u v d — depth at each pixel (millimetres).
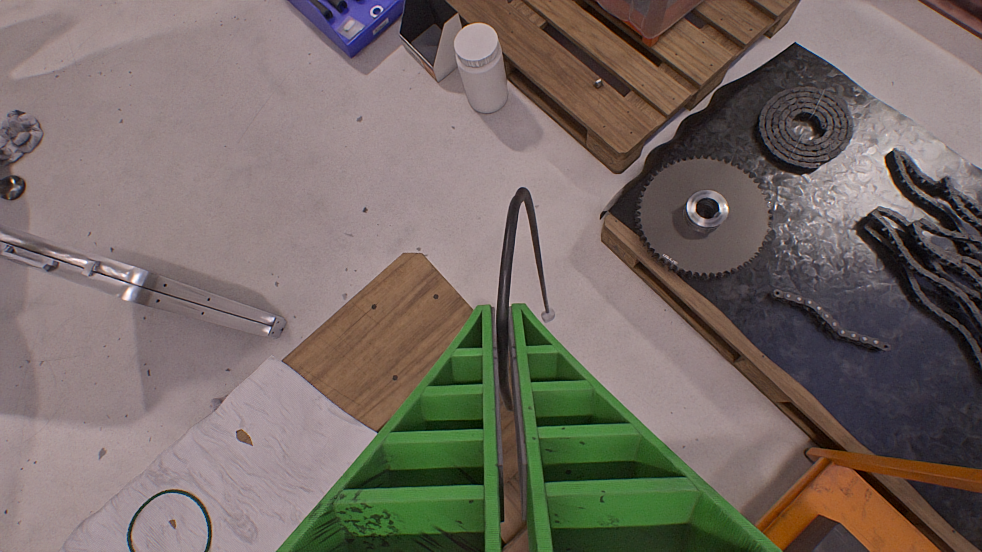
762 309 1375
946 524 1198
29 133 2021
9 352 1825
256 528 588
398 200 1769
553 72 1650
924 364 1288
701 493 94
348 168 1829
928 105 1602
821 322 1341
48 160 2024
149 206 1903
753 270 1404
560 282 1618
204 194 1884
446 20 1806
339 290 1713
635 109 1577
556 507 96
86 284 1153
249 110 1953
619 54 1634
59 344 1806
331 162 1845
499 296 143
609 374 1526
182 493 601
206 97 1997
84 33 2173
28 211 1974
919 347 1300
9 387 1789
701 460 1433
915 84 1625
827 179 1440
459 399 119
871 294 1347
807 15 1737
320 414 611
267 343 1700
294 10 2049
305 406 613
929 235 1365
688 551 103
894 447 1251
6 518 1668
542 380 135
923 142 1430
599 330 1563
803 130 1486
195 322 1756
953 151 1413
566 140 1740
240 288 1765
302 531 90
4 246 1194
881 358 1305
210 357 1715
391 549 104
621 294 1582
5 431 1748
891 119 1459
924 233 1368
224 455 605
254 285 1761
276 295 1740
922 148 1426
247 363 1691
